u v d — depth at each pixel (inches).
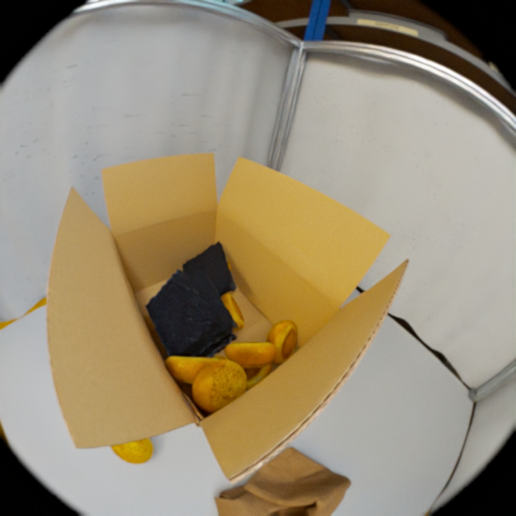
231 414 3.89
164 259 14.97
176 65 8.66
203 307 10.84
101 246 7.42
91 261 5.64
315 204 9.97
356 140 15.18
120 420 2.19
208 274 14.26
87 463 3.24
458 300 11.52
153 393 3.95
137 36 4.63
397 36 5.81
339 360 3.20
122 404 2.63
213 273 14.10
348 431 8.79
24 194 6.08
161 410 3.60
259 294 15.00
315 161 19.27
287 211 11.17
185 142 14.65
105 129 9.04
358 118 13.81
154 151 12.97
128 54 5.60
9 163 3.53
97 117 7.91
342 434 8.64
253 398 4.36
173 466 5.84
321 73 13.07
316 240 10.12
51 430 3.41
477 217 8.53
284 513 3.37
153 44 6.03
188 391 9.86
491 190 6.40
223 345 12.25
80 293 3.89
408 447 6.51
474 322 10.20
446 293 12.88
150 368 4.86
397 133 11.39
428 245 13.14
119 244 11.31
